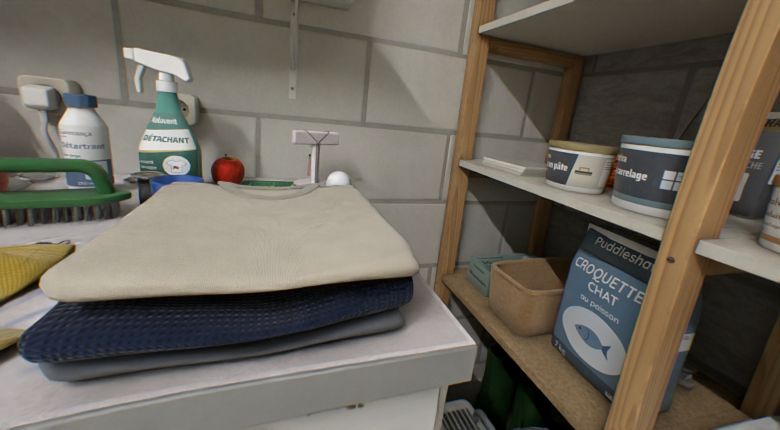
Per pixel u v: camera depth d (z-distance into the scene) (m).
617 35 0.748
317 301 0.260
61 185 0.601
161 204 0.347
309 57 0.784
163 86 0.567
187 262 0.235
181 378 0.226
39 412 0.200
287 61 0.771
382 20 0.815
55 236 0.410
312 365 0.249
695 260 0.412
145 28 0.674
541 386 0.631
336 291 0.269
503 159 0.857
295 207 0.405
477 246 1.094
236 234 0.305
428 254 1.039
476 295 0.920
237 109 0.764
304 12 0.756
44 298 0.296
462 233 1.061
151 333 0.210
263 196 0.439
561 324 0.706
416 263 0.279
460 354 0.284
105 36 0.659
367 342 0.280
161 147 0.580
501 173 0.759
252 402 0.231
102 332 0.202
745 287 0.659
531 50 0.920
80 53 0.654
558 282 0.942
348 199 0.451
